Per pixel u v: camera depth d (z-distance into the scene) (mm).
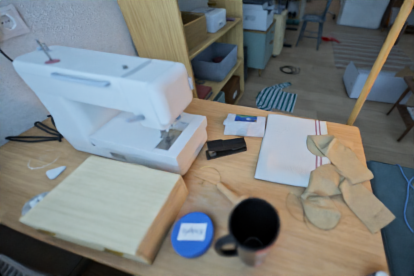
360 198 482
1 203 452
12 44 582
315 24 4497
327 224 433
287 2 3764
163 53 966
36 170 522
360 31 4175
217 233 416
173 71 390
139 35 932
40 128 635
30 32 616
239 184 507
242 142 570
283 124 679
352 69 2199
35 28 626
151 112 390
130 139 490
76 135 502
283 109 1987
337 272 370
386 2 3947
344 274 368
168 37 900
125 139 490
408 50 3380
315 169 533
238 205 309
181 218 409
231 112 732
